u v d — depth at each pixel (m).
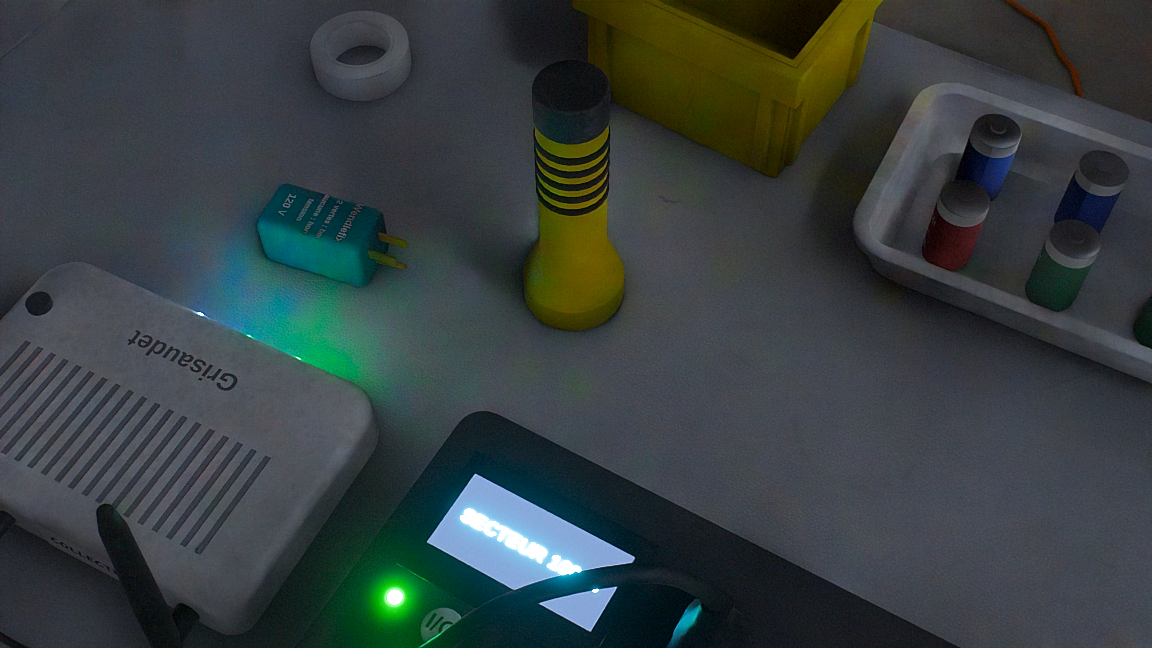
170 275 0.721
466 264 0.724
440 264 0.724
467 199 0.751
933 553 0.622
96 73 0.812
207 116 0.790
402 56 0.791
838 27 0.701
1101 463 0.649
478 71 0.810
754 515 0.634
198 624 0.605
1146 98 1.816
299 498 0.601
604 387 0.677
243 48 0.824
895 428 0.662
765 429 0.662
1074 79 1.829
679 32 0.705
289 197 0.707
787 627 0.510
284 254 0.711
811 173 0.760
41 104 0.797
